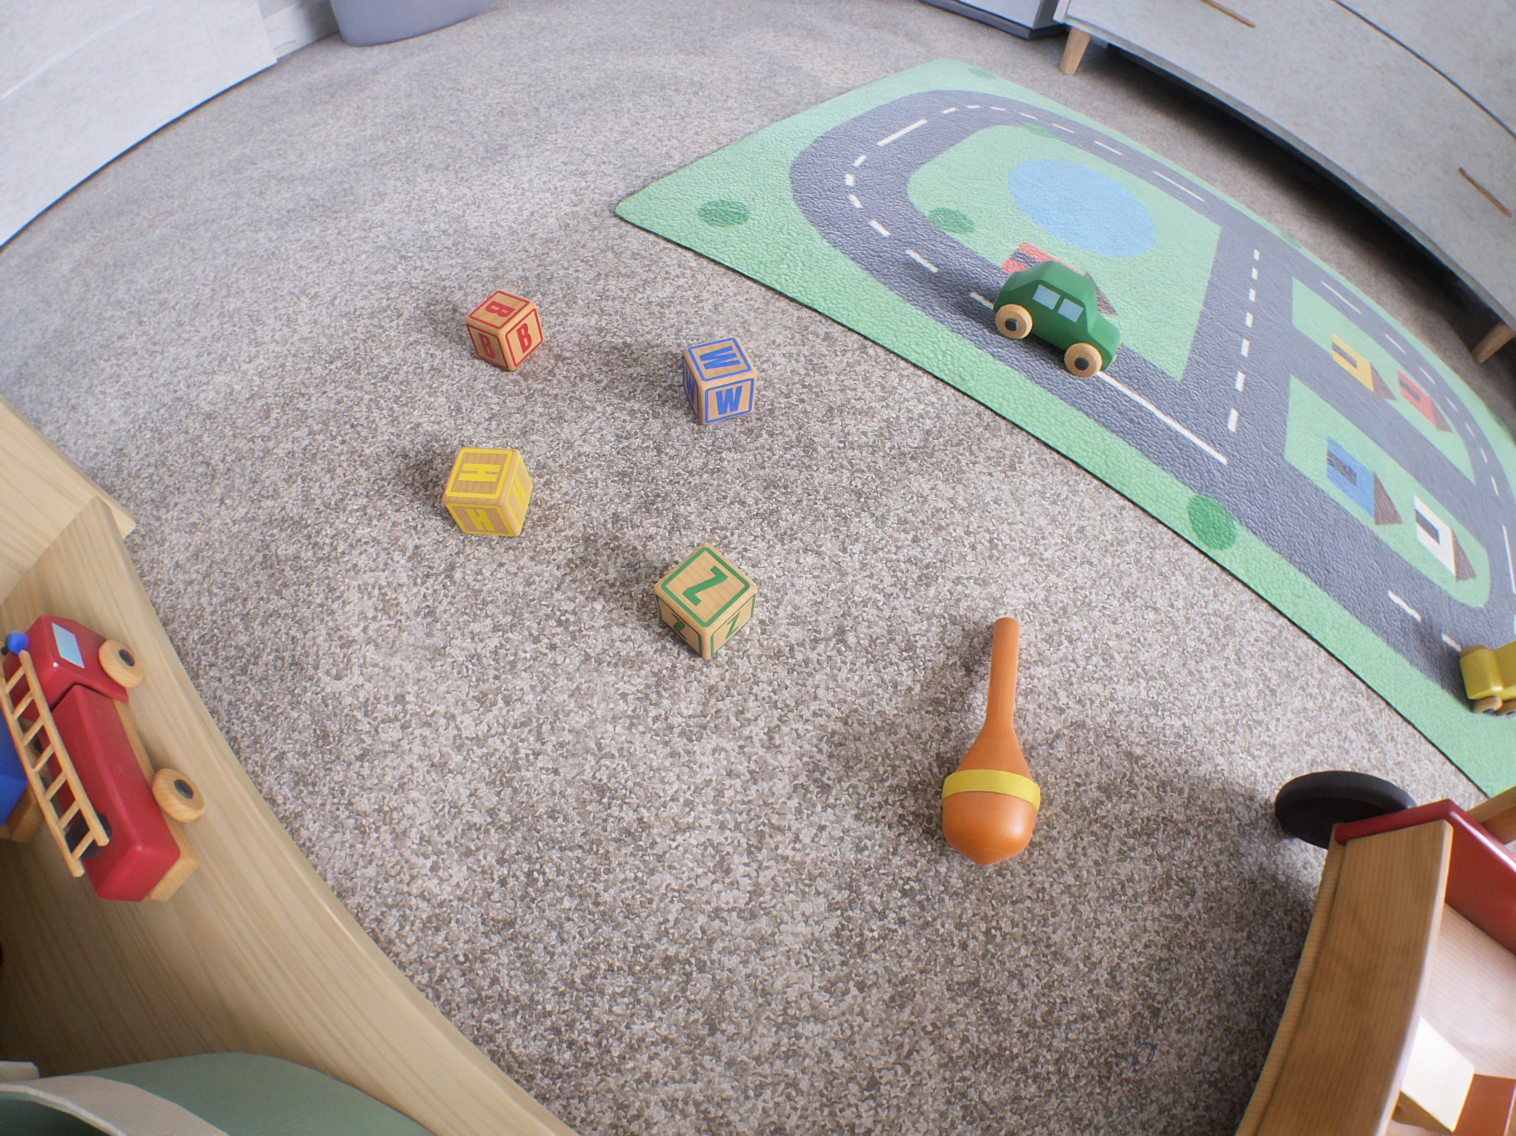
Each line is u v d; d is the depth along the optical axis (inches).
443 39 31.15
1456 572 17.81
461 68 28.16
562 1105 9.11
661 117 25.19
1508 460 23.20
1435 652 15.77
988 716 12.83
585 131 24.11
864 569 15.01
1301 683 14.88
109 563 10.65
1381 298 28.93
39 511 9.94
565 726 12.61
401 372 16.50
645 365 17.34
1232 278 24.37
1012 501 16.49
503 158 22.65
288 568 13.34
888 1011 10.63
